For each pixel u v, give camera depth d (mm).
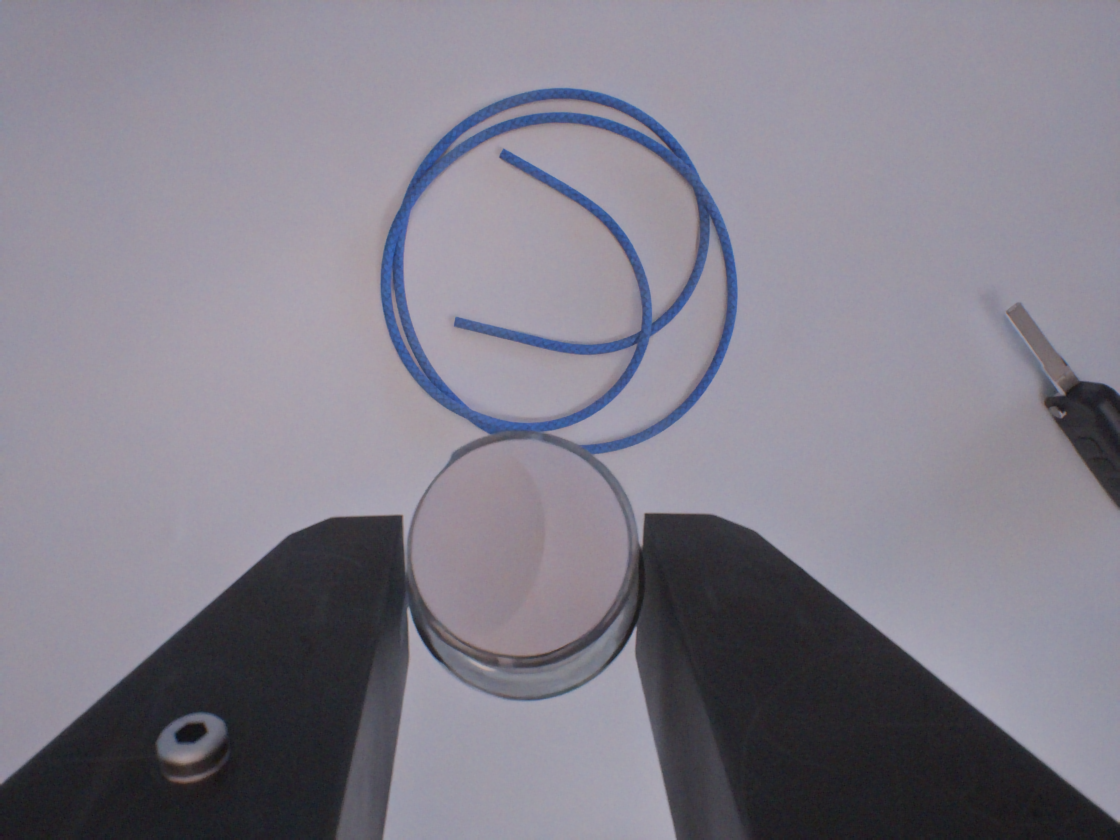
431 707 380
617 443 384
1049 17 409
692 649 99
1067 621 413
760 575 114
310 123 372
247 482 370
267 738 85
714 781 87
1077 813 80
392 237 368
